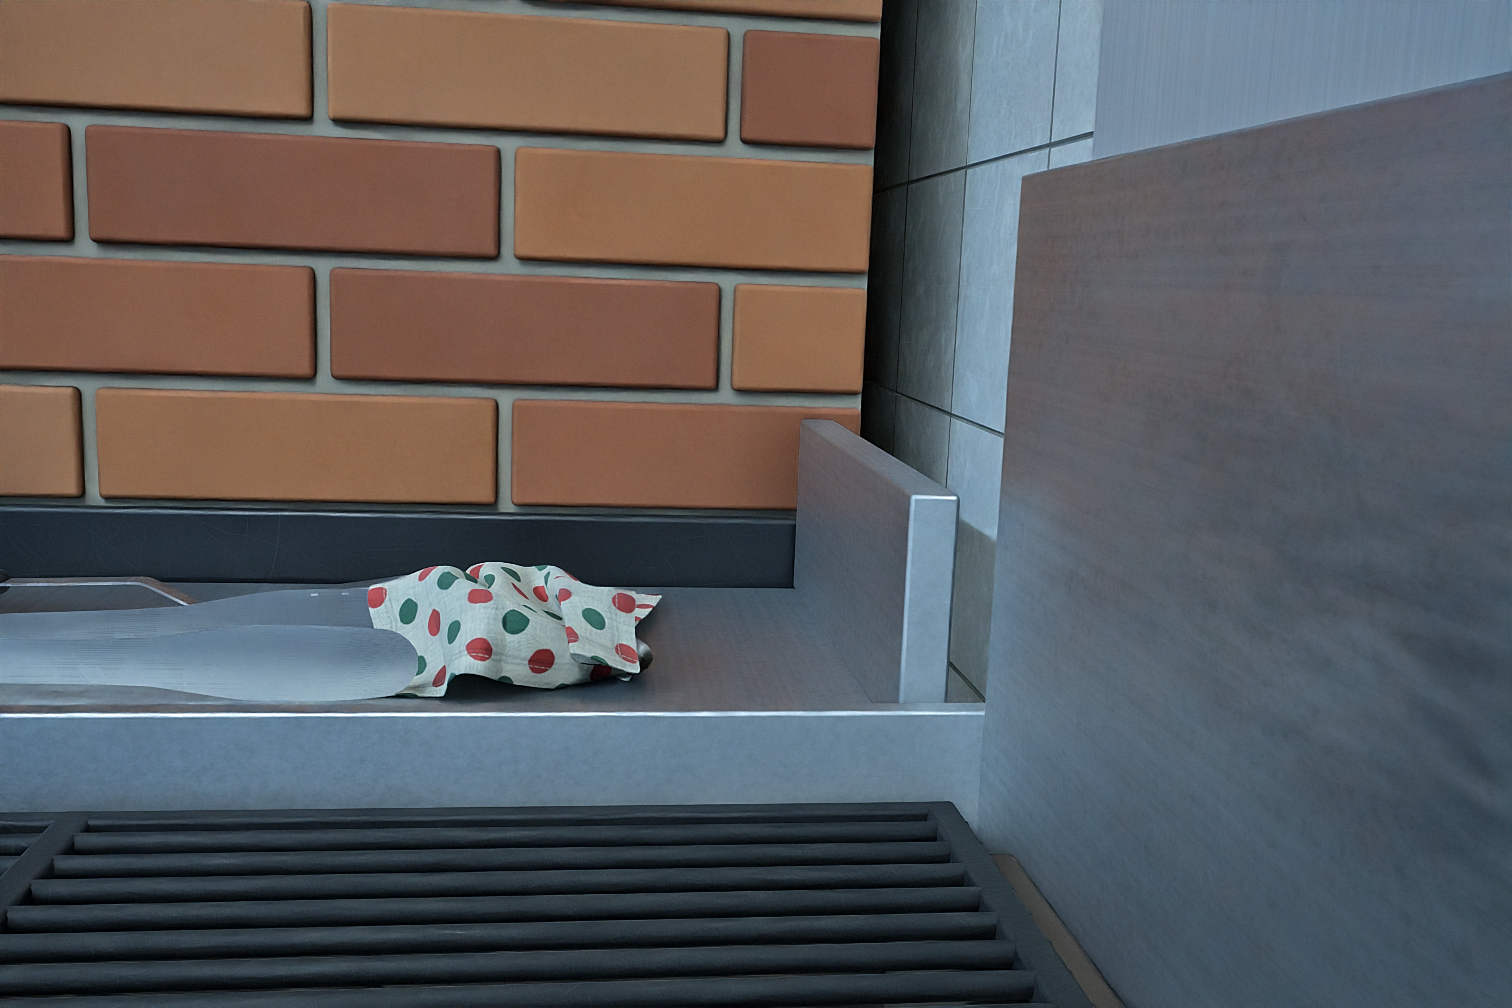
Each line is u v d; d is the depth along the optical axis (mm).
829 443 692
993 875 432
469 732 493
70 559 752
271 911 393
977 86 799
